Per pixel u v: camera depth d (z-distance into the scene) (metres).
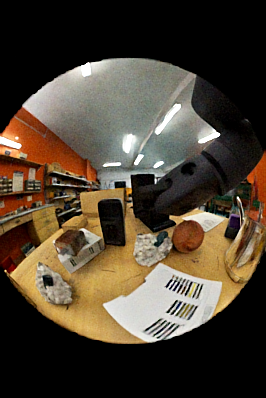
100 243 0.147
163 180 0.097
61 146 1.378
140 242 0.132
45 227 0.680
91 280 0.068
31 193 0.644
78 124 1.002
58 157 1.400
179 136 1.682
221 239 0.084
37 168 0.723
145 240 0.133
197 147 1.949
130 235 0.217
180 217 0.304
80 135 1.481
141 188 0.101
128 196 5.902
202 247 0.102
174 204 0.085
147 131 1.744
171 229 0.221
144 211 0.137
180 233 0.112
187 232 0.102
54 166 1.061
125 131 1.756
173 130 1.464
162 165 5.409
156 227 0.223
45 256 0.072
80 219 0.256
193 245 0.084
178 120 0.969
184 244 0.096
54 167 1.068
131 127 1.573
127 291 0.055
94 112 0.796
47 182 1.121
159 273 0.061
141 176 0.305
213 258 0.056
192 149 2.262
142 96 0.463
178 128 1.298
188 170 0.068
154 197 0.125
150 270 0.093
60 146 1.331
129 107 0.809
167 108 0.611
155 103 0.614
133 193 0.390
